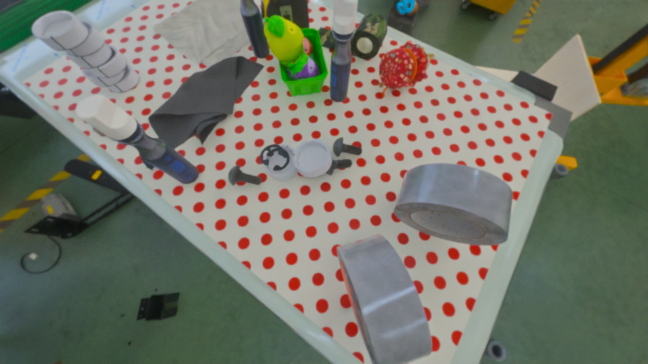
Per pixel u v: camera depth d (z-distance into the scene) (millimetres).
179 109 378
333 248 314
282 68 368
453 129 387
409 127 388
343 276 276
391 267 200
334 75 350
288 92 413
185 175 322
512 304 1144
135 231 1257
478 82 426
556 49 1805
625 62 962
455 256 312
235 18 478
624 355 1070
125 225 1269
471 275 303
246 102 404
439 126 389
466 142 378
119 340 1073
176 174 310
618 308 1142
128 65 408
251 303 1134
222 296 1144
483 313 291
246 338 1080
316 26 478
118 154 364
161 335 1082
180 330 1090
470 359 273
